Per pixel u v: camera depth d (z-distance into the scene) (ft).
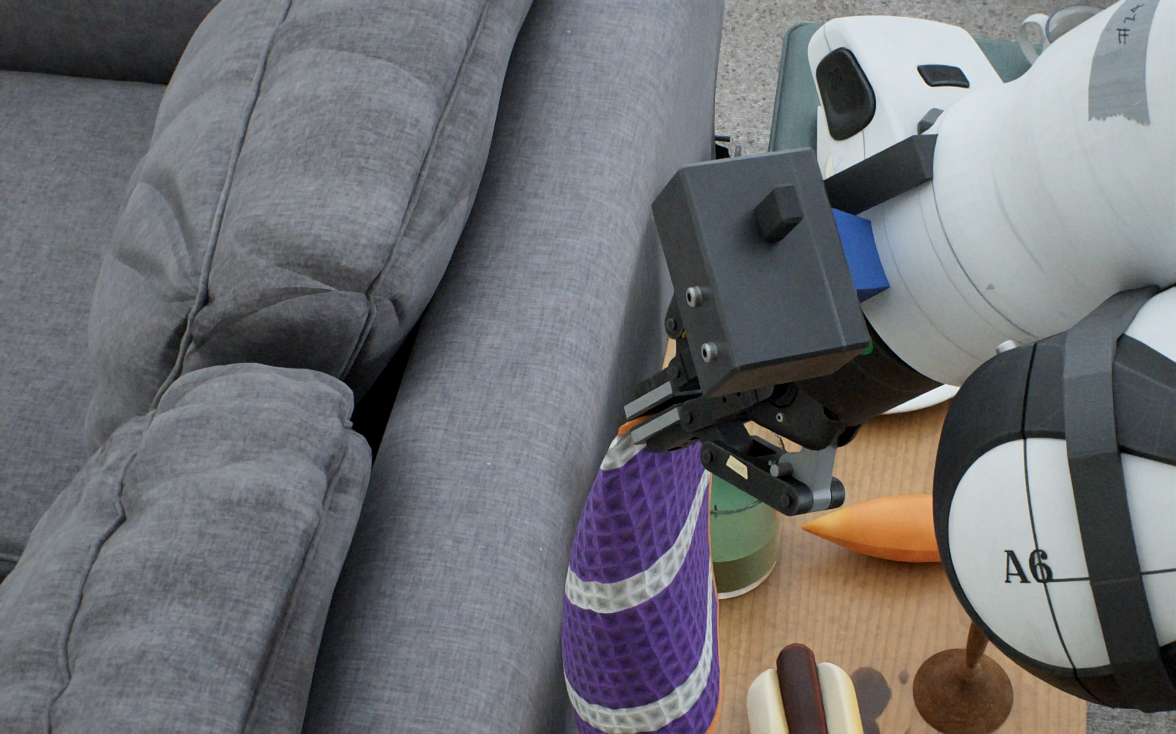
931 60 1.903
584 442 3.563
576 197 3.880
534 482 3.408
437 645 3.158
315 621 3.000
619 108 4.054
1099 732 5.610
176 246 3.643
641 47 4.186
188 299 3.549
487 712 3.102
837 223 1.755
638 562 2.539
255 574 2.940
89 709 2.819
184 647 2.840
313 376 3.310
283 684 2.917
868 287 1.763
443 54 3.696
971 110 1.749
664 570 2.578
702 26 4.725
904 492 3.620
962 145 1.725
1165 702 1.423
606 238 3.838
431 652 3.148
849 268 1.730
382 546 3.301
